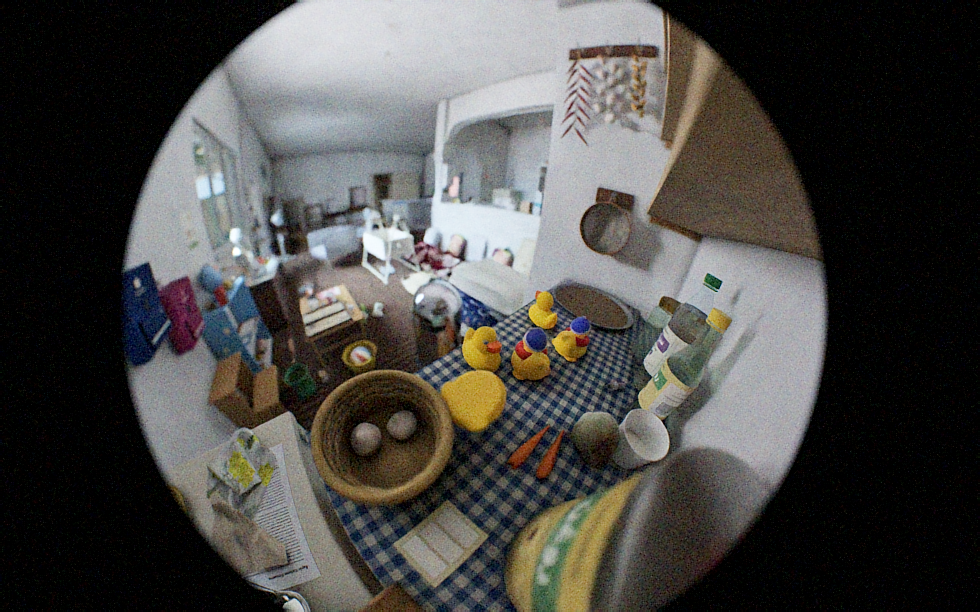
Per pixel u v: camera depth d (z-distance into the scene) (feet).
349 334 5.631
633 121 1.239
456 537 0.447
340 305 5.201
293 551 0.293
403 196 25.491
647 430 0.719
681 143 0.181
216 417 1.504
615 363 1.286
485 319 5.184
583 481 0.626
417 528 0.461
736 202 0.232
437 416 0.718
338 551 0.391
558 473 0.675
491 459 0.745
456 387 0.802
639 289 2.000
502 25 2.486
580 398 1.036
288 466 0.658
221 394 1.624
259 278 4.313
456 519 0.509
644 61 0.660
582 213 2.204
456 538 0.443
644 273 1.894
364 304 7.169
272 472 0.581
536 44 3.175
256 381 2.721
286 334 5.148
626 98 1.132
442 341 4.177
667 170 0.342
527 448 0.748
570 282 2.428
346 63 3.554
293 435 0.830
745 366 0.365
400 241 8.425
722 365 0.533
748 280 0.463
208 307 1.929
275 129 6.683
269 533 0.304
